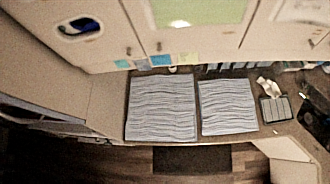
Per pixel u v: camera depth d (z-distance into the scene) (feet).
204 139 2.857
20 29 0.955
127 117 3.317
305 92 2.678
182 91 3.294
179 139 2.920
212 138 2.831
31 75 1.119
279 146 3.262
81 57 1.530
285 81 2.897
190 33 1.196
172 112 3.142
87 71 1.994
